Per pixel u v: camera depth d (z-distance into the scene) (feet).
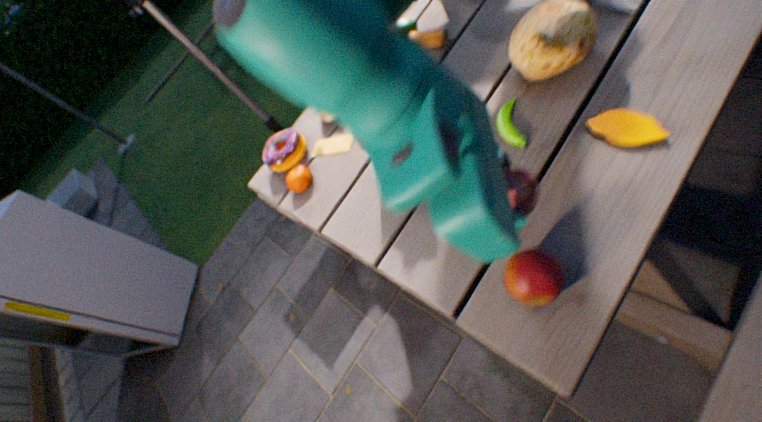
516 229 0.985
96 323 4.862
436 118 0.795
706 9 1.571
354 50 0.701
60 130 17.570
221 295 5.959
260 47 0.675
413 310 4.182
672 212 3.396
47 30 16.082
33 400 6.077
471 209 0.873
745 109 3.523
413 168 0.807
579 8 1.541
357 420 3.877
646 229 1.270
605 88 1.622
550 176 1.543
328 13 0.659
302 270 5.351
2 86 15.883
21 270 4.318
